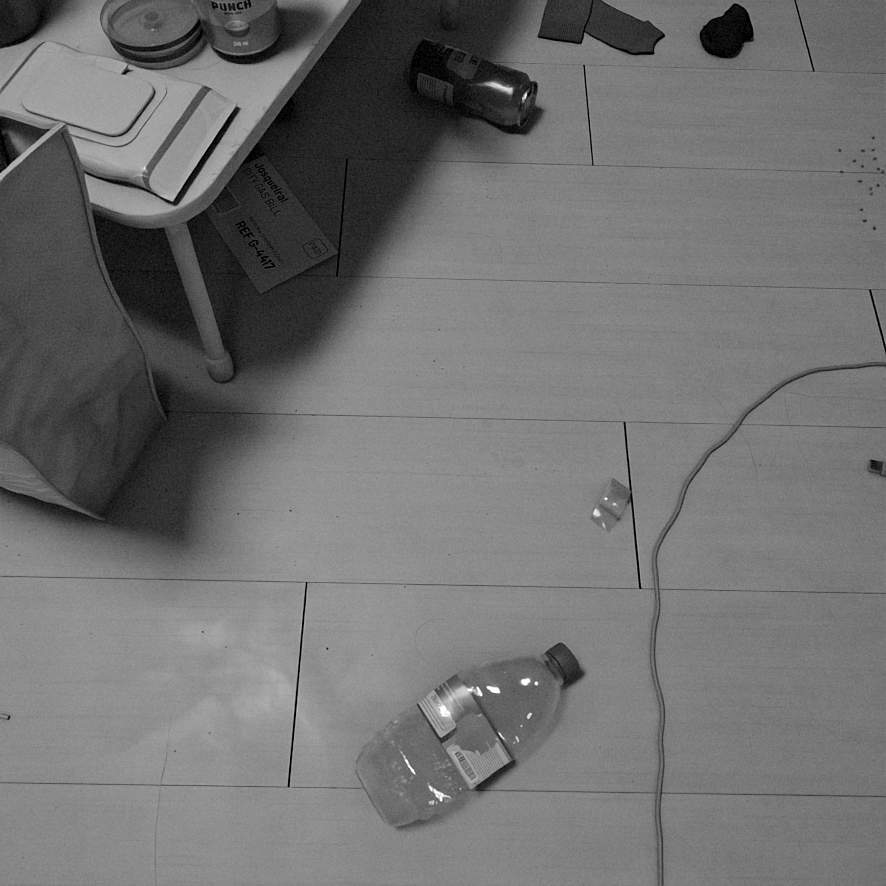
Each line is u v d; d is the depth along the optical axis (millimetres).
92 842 627
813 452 788
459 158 944
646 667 695
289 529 742
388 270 872
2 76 613
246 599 713
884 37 1052
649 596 722
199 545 733
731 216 915
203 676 683
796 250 896
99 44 631
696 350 836
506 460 777
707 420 801
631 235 900
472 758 627
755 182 938
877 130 979
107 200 563
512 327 843
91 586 715
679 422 799
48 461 607
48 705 670
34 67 588
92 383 611
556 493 763
